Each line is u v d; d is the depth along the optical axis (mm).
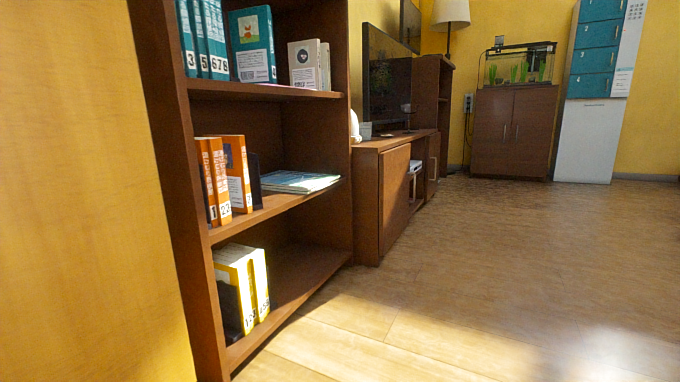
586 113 2189
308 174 1020
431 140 1711
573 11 2259
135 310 344
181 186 520
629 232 1383
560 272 1065
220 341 593
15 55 243
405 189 1306
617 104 2102
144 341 357
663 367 670
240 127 954
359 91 1771
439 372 673
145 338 358
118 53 306
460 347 742
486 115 2371
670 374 653
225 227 606
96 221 302
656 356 700
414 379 657
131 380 347
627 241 1293
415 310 884
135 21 474
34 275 265
